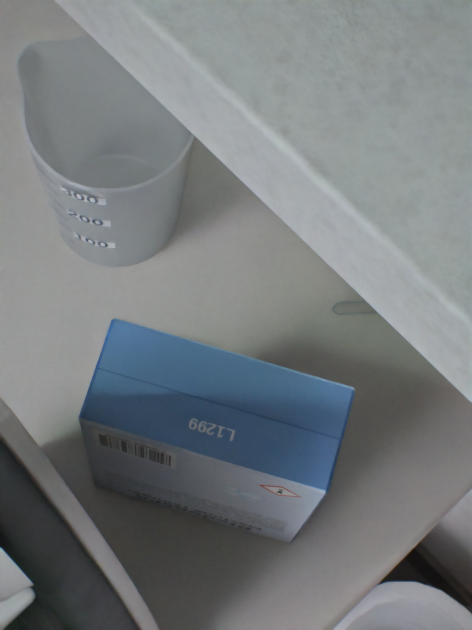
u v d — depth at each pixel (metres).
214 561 0.572
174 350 0.467
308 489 0.455
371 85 0.144
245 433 0.458
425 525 0.583
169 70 0.151
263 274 0.617
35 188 0.625
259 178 0.153
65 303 0.607
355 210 0.139
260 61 0.144
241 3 0.146
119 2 0.148
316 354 0.606
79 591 0.367
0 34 0.650
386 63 0.145
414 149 0.142
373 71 0.145
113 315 0.606
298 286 0.616
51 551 0.339
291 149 0.141
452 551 1.350
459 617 1.212
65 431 0.587
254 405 0.462
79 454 0.584
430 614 1.234
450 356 0.146
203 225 0.623
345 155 0.141
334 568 0.574
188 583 0.569
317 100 0.143
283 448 0.457
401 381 0.604
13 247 0.614
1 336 0.600
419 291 0.139
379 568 0.576
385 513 0.584
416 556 1.439
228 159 0.156
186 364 0.465
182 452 0.457
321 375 0.603
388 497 0.586
